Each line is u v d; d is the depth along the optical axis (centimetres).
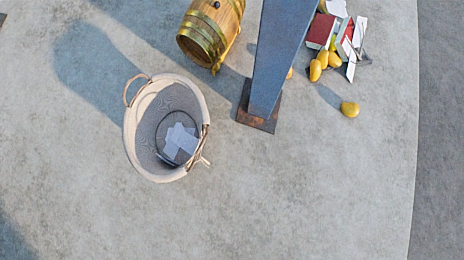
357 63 120.5
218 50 100.9
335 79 122.7
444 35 129.2
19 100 123.5
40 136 118.5
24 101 123.2
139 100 97.3
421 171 111.6
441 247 103.0
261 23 52.6
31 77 126.5
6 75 127.4
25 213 109.5
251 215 109.5
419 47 127.1
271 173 113.3
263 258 105.3
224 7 96.1
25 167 114.8
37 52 130.1
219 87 122.2
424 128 116.5
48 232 107.5
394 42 127.7
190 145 110.6
